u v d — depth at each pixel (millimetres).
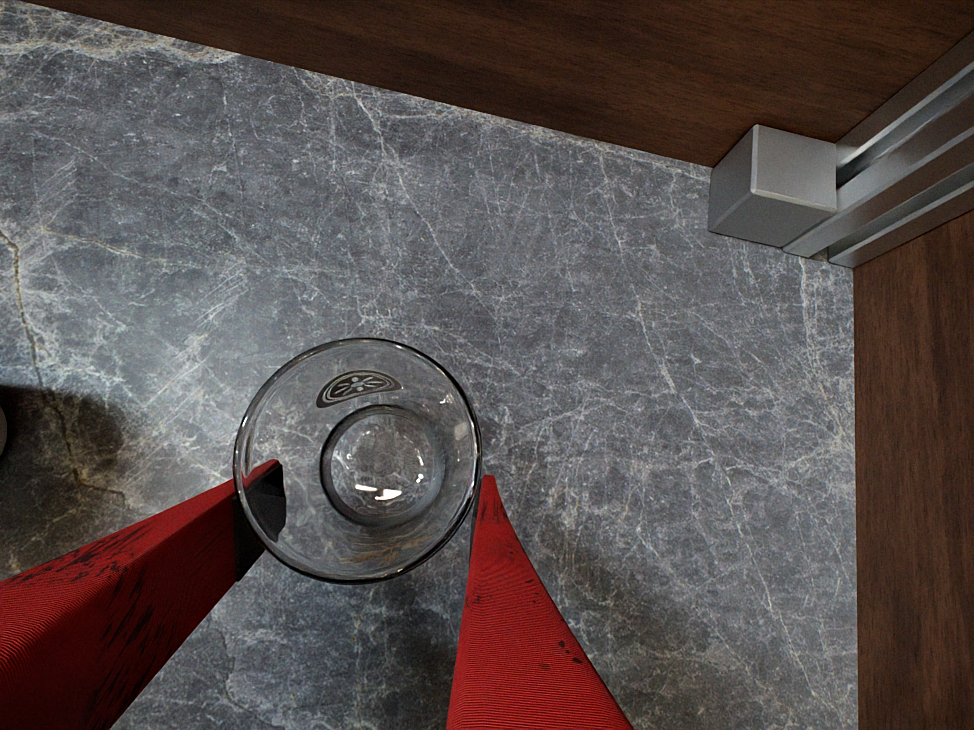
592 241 238
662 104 223
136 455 193
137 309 205
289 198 224
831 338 242
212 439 197
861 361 236
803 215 222
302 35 221
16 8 229
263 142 229
